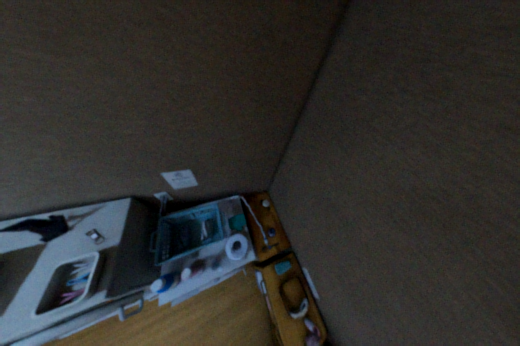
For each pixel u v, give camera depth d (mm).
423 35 278
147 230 766
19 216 554
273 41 401
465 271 285
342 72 450
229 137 639
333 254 663
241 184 1092
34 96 313
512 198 224
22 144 374
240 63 414
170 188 783
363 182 454
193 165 700
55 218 547
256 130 668
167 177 697
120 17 272
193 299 1308
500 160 227
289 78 514
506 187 227
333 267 681
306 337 787
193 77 398
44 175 462
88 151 453
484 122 234
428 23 269
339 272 647
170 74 373
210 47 359
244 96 504
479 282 271
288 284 944
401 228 377
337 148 525
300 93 589
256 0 322
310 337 778
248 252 891
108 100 367
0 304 408
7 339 376
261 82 485
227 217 1008
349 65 425
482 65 226
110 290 485
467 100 245
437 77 271
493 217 243
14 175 428
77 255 514
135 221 685
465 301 293
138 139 484
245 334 1244
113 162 519
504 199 230
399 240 387
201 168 744
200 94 442
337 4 387
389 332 469
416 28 284
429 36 271
